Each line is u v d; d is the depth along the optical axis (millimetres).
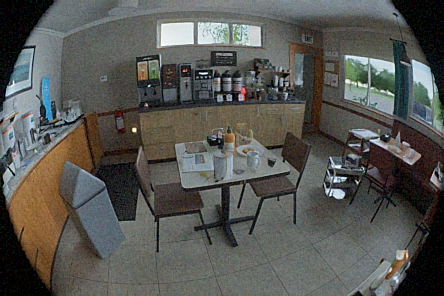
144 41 2812
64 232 1435
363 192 2155
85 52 2505
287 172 1320
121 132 3125
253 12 3043
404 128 2001
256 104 3131
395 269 343
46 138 1402
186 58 3144
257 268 1352
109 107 3053
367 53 2515
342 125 3680
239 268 1363
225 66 3381
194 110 2897
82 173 1118
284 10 2762
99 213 1278
